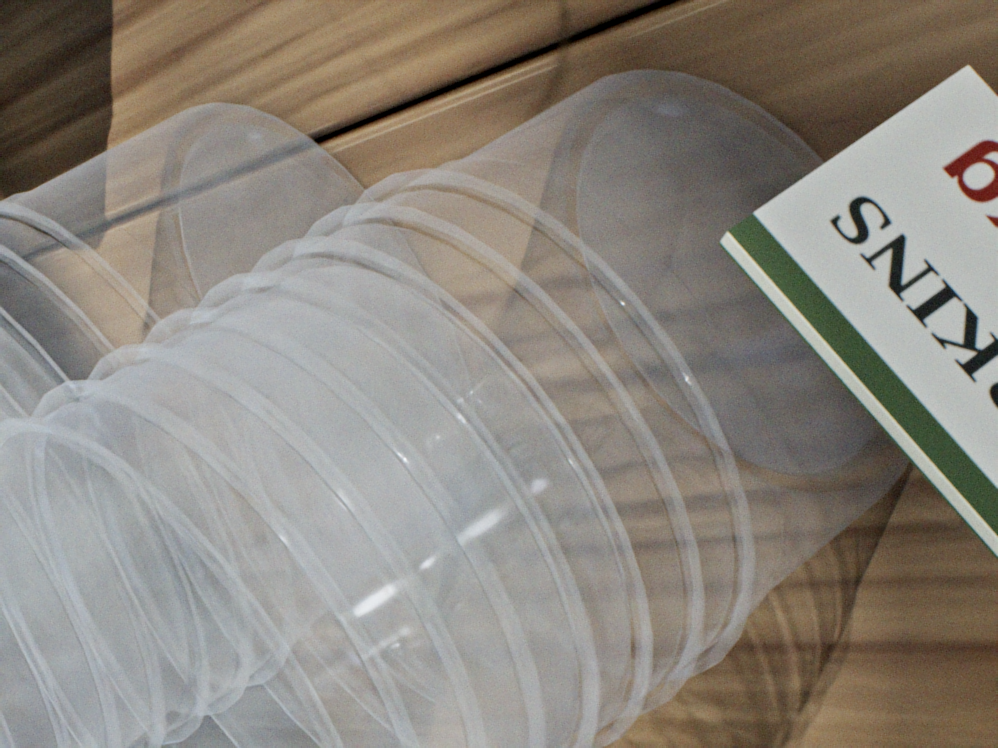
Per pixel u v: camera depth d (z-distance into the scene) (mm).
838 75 397
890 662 470
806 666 492
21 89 621
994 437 332
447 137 490
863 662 476
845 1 388
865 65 392
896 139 346
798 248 337
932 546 442
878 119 396
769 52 407
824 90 402
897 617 461
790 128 413
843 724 493
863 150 344
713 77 421
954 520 434
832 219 339
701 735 536
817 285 335
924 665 462
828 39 395
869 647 472
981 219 343
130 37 565
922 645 459
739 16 408
